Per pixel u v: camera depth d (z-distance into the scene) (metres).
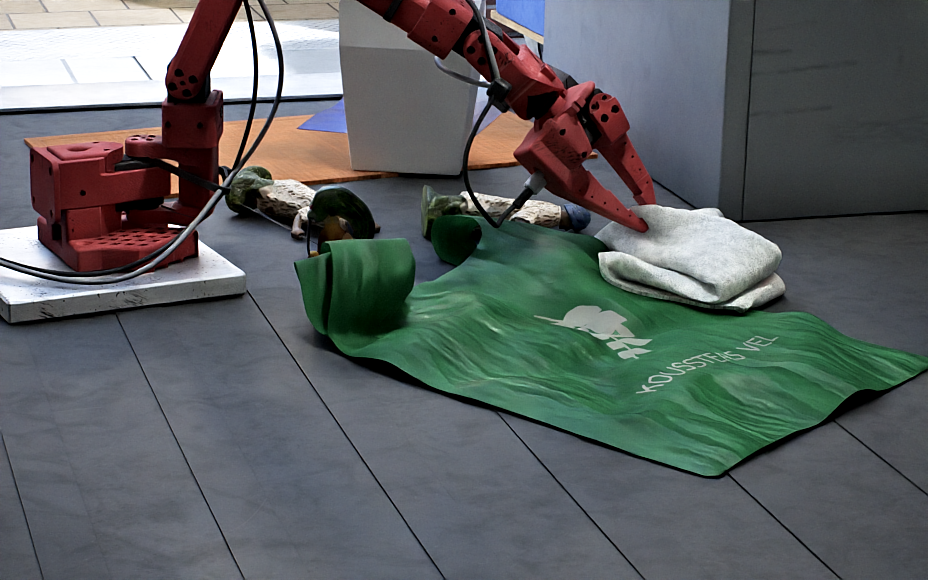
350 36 1.686
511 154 1.798
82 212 1.419
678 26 1.673
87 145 1.437
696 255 1.423
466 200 1.572
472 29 1.415
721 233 1.440
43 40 5.099
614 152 1.453
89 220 1.423
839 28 1.613
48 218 1.419
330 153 1.783
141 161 1.447
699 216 1.452
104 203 1.425
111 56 4.962
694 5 1.641
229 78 2.031
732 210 1.628
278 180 1.601
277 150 1.787
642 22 1.743
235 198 1.597
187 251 1.446
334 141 1.822
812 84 1.620
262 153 1.776
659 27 1.710
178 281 1.404
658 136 1.727
